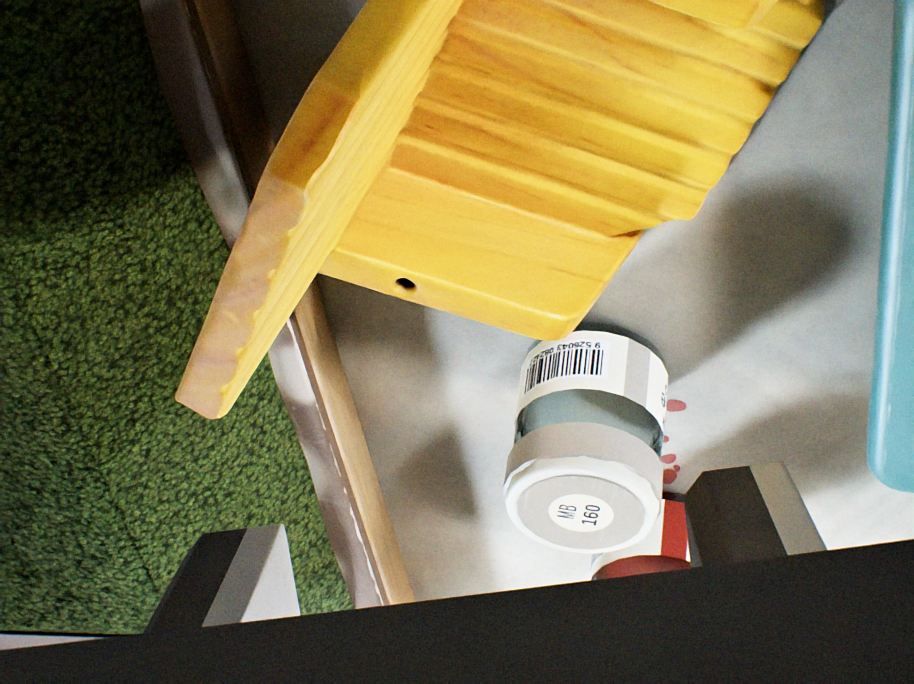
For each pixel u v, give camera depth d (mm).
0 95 390
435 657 118
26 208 409
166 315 446
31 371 439
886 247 426
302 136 335
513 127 438
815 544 161
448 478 547
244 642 124
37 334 432
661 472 480
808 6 403
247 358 377
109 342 442
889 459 476
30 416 451
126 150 415
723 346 494
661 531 530
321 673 118
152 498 480
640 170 444
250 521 504
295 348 476
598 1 408
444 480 548
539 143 440
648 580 124
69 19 388
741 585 122
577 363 484
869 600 117
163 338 450
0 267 417
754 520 170
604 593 123
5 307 425
